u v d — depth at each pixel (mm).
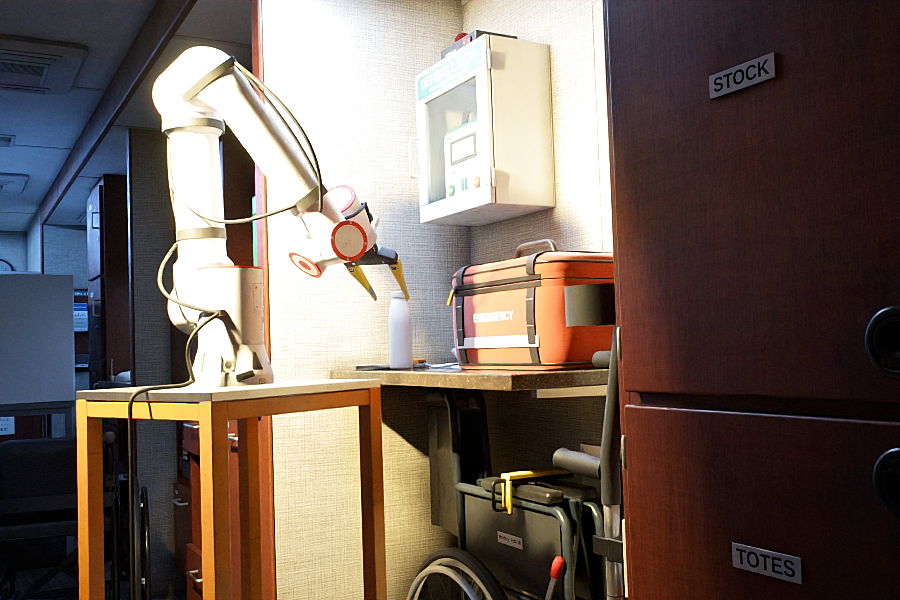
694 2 1011
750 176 942
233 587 2560
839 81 847
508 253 2358
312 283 2293
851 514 839
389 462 2368
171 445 3919
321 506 2269
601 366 1508
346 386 1597
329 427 2292
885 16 805
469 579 2113
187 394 1394
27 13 2970
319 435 2278
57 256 6659
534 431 2258
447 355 2472
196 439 2935
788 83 899
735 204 960
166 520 3890
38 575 4285
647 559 1085
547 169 2163
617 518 1230
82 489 1565
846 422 843
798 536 891
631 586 1142
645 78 1083
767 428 924
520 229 2308
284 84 2288
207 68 1616
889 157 803
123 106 3566
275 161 1666
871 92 818
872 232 818
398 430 2386
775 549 916
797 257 890
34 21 3043
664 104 1055
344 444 2309
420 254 2450
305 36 2323
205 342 1585
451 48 2298
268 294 2234
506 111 2115
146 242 3918
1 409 4298
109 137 4075
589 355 1678
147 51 3031
